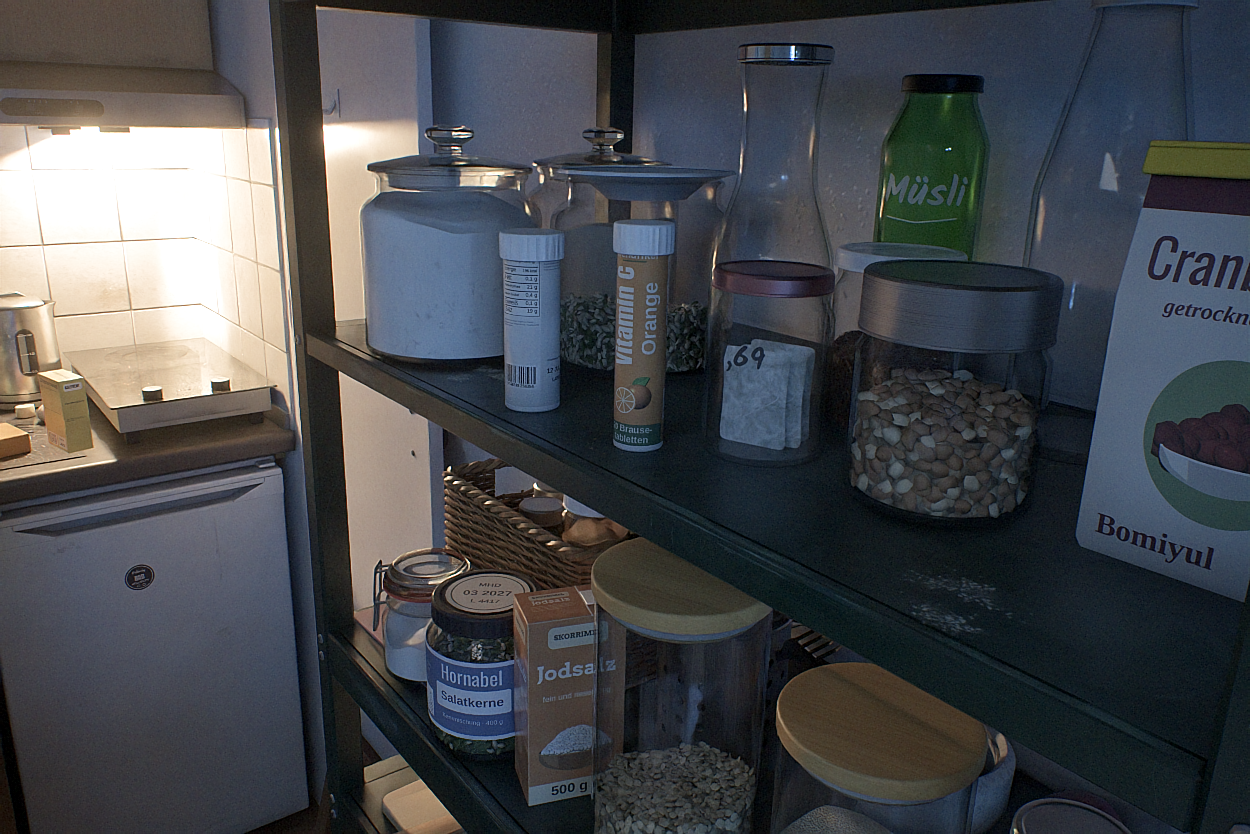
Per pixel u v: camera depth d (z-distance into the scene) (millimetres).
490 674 725
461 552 937
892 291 448
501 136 1236
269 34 1634
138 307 2173
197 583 1812
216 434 1821
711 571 455
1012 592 400
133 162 2097
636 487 504
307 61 794
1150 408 410
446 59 1316
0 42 1636
